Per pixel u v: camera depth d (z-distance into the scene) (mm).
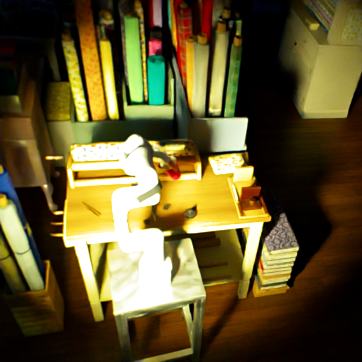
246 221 2106
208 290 2709
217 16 2175
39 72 2953
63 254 2710
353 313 2775
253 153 3751
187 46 2012
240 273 2573
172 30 2698
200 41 1933
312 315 2712
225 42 2085
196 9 2384
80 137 2636
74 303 2493
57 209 2952
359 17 3590
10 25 3086
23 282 2059
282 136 4002
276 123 4135
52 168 3077
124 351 1995
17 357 2230
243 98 4347
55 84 3178
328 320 2706
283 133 4039
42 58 3081
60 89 3143
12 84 2443
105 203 2013
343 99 4251
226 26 2117
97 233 1885
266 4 5928
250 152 3754
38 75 2927
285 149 3871
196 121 2265
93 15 2405
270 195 2679
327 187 3603
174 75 2661
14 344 2274
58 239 2782
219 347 2458
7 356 2225
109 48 2254
